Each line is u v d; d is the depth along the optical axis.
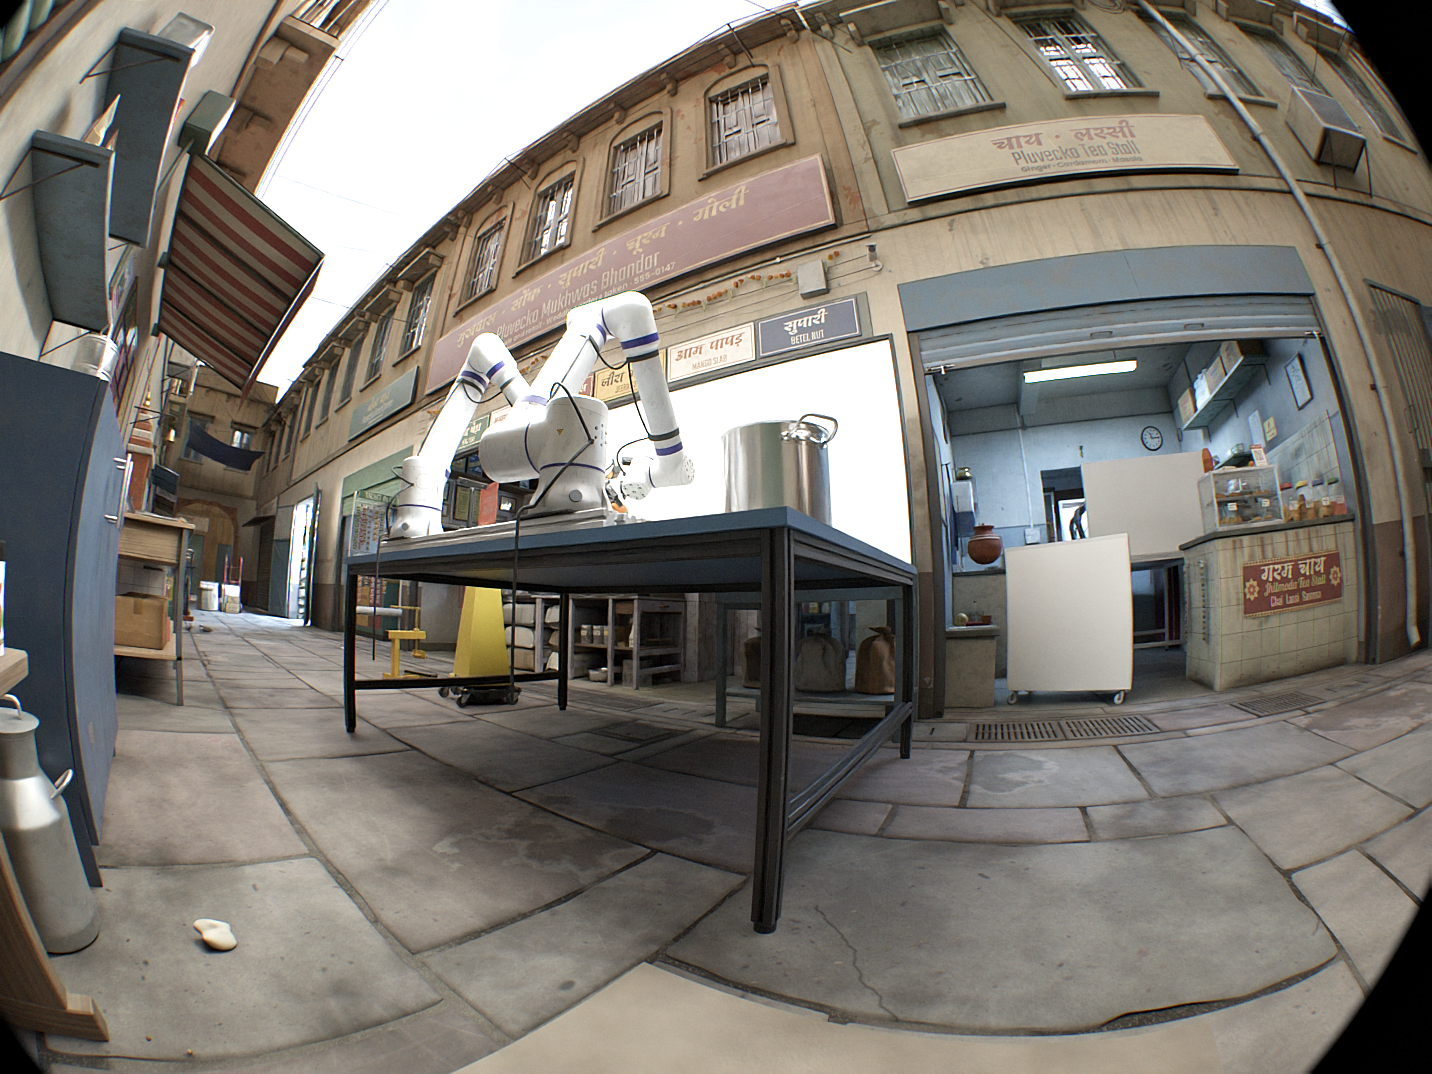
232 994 0.285
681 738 2.181
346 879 0.706
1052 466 4.834
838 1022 0.443
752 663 2.542
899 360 2.667
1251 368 1.998
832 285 2.962
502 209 5.666
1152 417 4.116
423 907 0.680
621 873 0.923
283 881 0.614
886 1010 0.444
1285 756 0.641
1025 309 2.258
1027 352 2.278
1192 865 0.486
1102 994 0.313
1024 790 1.169
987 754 1.585
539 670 4.219
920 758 1.670
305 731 1.611
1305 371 1.363
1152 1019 0.214
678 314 3.641
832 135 3.048
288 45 1.481
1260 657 1.414
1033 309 2.230
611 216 4.240
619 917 0.745
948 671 2.584
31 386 0.319
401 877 0.768
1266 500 1.494
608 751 1.924
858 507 2.005
